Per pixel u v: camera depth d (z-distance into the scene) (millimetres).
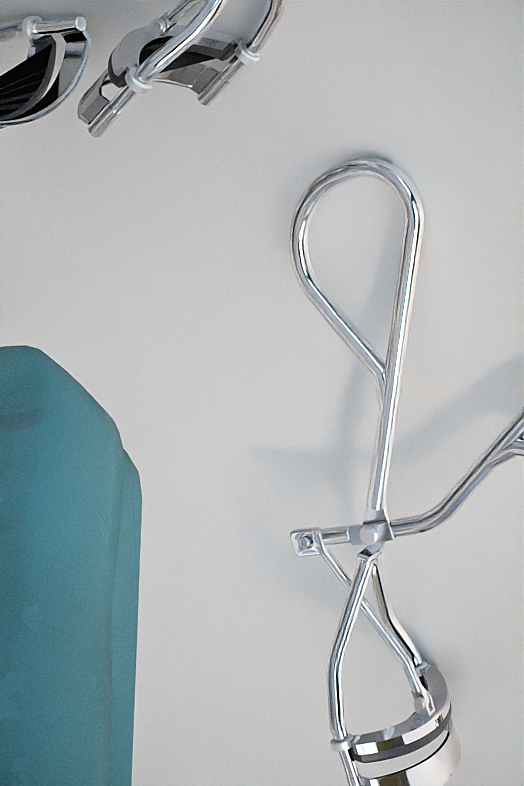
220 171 330
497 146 298
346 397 337
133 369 362
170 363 356
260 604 372
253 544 366
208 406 356
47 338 371
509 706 349
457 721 357
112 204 347
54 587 114
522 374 315
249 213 330
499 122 296
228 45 312
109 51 331
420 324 321
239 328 343
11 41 342
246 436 354
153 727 406
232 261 337
